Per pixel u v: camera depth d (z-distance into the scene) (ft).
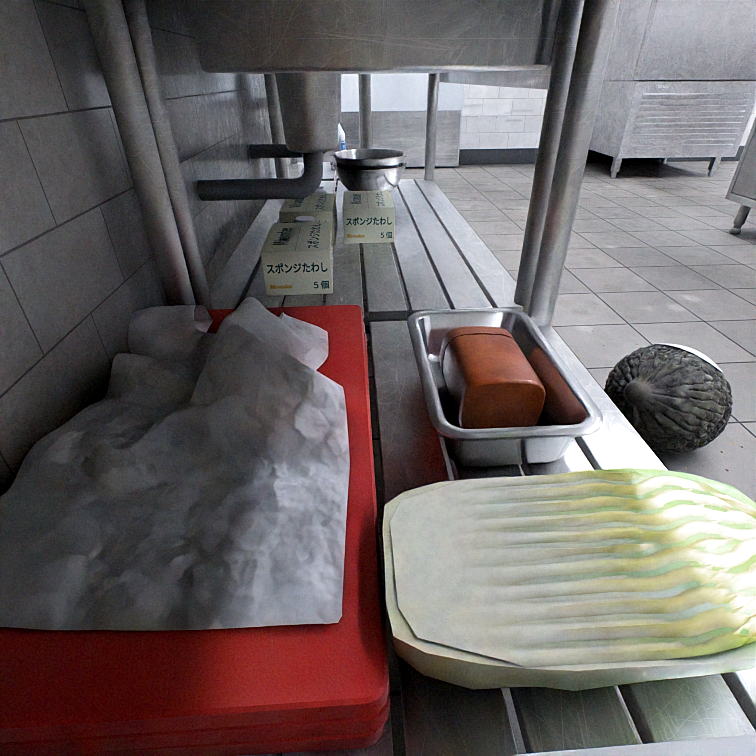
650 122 8.466
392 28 1.944
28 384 1.428
